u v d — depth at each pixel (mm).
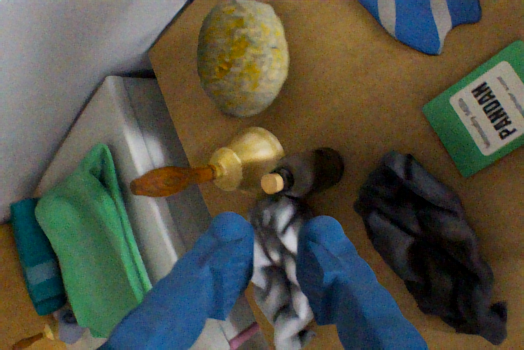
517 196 238
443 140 263
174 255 450
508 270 247
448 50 253
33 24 331
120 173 492
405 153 290
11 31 322
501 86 220
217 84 320
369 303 104
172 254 449
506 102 220
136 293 446
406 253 266
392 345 85
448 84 259
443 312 247
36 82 431
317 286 128
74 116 575
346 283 117
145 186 264
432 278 249
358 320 100
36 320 865
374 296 107
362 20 292
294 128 353
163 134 522
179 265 125
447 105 251
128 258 455
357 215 326
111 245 511
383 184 241
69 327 668
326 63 321
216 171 327
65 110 541
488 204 253
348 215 332
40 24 337
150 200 458
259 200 395
